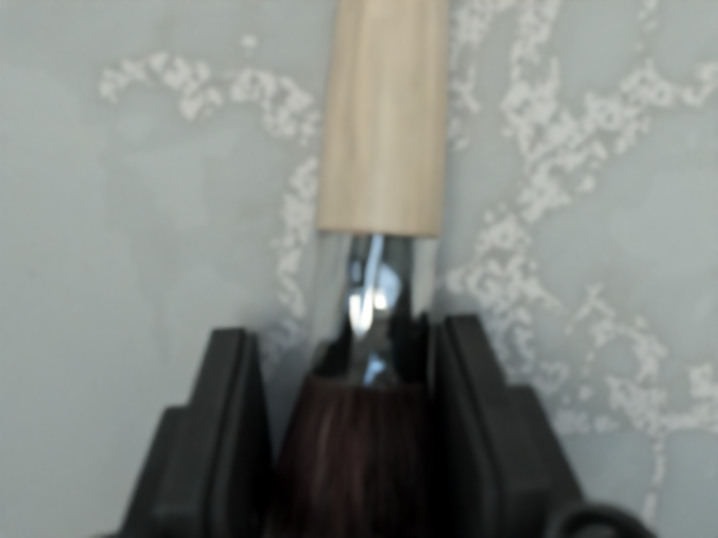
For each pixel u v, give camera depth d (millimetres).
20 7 111
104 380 117
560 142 112
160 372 117
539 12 110
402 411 92
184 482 69
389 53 91
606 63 111
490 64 111
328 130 96
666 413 117
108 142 113
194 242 114
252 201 114
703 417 117
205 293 115
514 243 114
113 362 117
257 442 95
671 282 114
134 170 113
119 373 117
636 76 111
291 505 92
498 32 111
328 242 96
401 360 93
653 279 114
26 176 114
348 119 93
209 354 92
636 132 112
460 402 82
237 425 80
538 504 68
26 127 113
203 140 113
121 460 118
